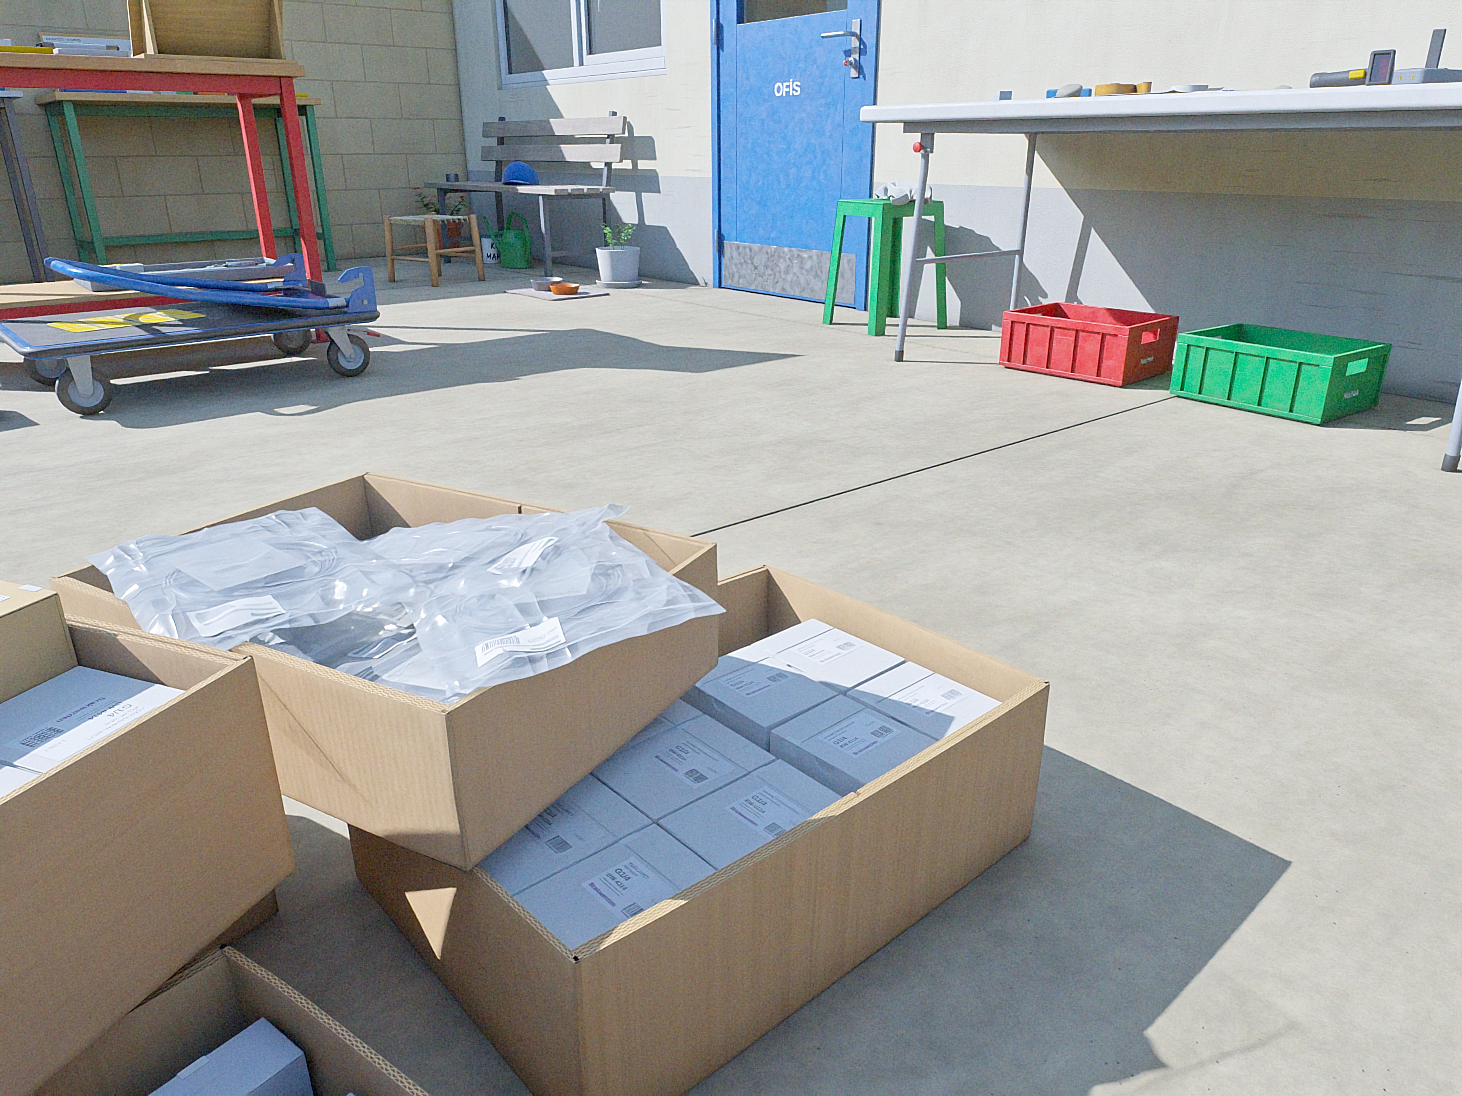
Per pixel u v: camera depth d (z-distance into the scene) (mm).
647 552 939
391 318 4017
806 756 883
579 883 722
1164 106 2288
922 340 3522
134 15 2969
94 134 5213
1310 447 2260
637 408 2614
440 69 6226
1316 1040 760
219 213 5683
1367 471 2093
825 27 3963
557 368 3092
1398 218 2638
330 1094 598
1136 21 3036
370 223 6223
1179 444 2285
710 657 934
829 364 3137
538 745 721
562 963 617
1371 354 2466
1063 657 1334
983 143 3542
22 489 2008
